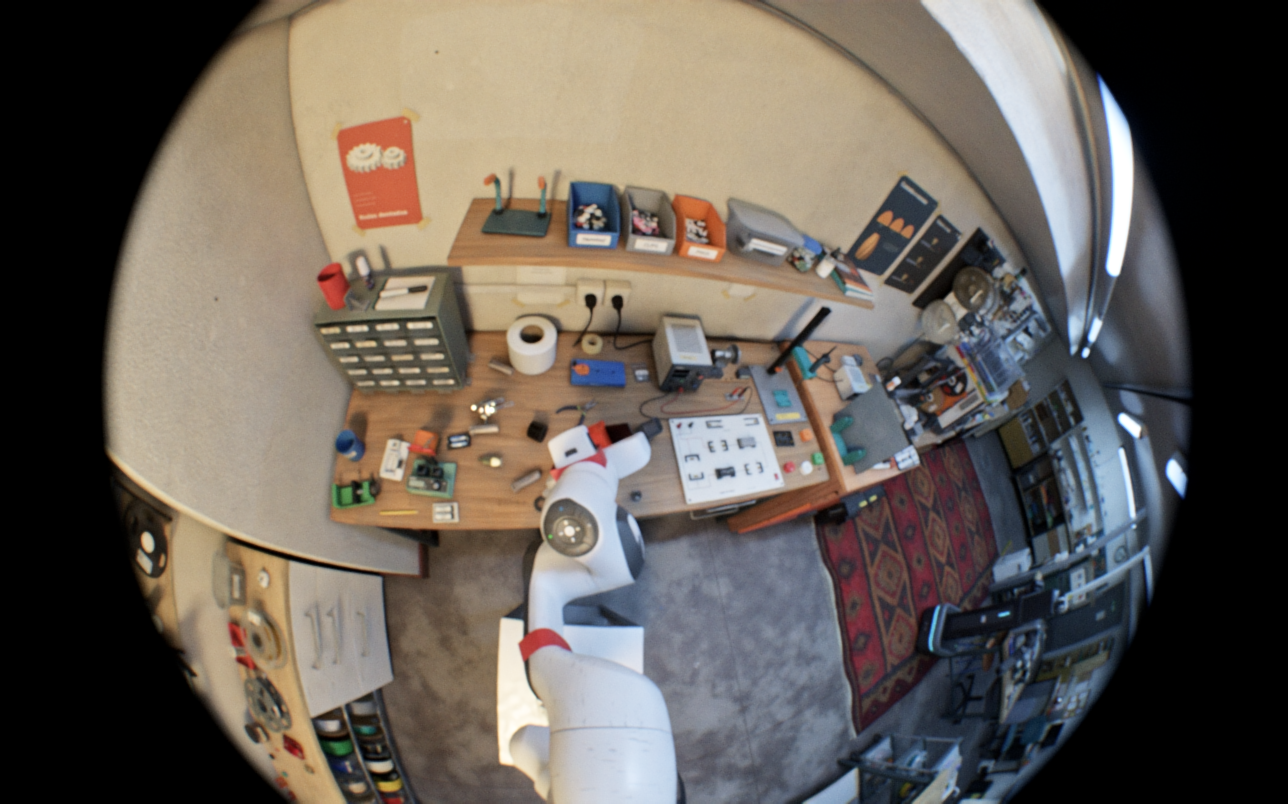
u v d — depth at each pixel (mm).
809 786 871
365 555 761
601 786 117
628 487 907
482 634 1192
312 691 333
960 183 705
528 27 353
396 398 840
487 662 1119
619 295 992
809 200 817
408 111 417
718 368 1181
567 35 388
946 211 828
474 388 936
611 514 396
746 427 1103
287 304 463
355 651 682
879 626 1613
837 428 1122
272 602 394
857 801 604
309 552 477
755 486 990
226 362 267
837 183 763
